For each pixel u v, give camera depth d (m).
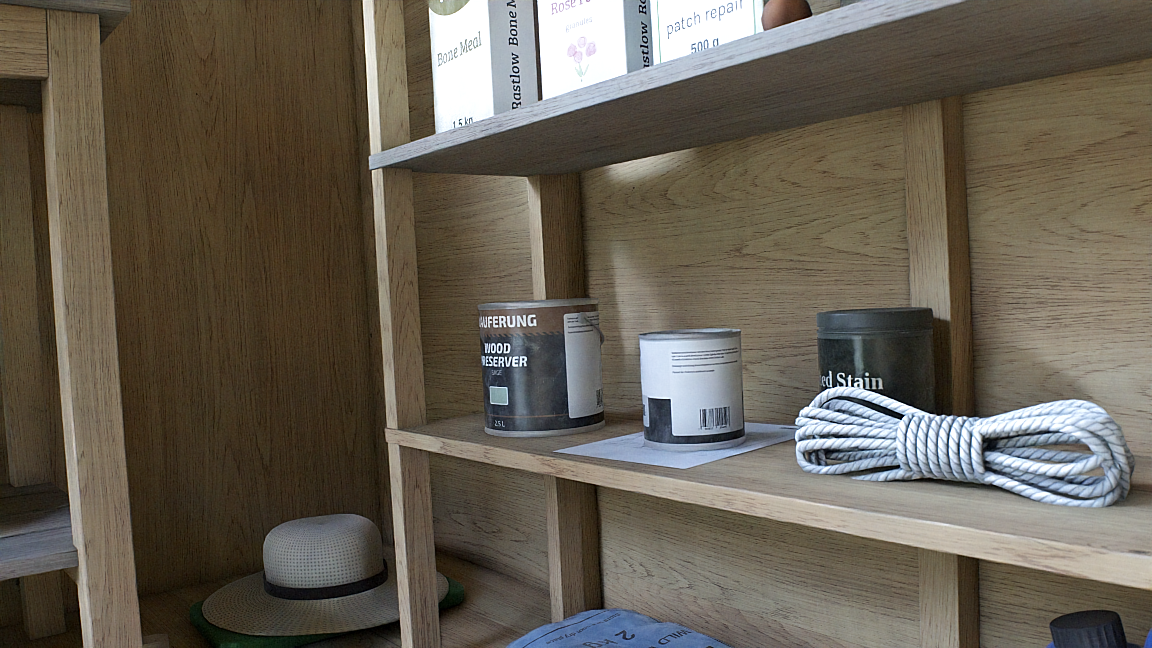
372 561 1.448
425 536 1.226
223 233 1.714
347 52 1.873
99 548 0.999
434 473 1.821
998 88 0.906
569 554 1.380
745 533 1.205
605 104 0.857
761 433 1.012
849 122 1.043
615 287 1.371
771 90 0.829
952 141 0.922
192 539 1.674
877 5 0.623
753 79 0.780
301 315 1.811
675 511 1.303
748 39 0.711
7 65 0.942
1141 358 0.819
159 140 1.640
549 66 1.028
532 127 0.958
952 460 0.696
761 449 0.921
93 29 0.996
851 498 0.697
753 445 0.941
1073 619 0.656
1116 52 0.727
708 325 1.232
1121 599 0.843
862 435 0.748
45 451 1.423
